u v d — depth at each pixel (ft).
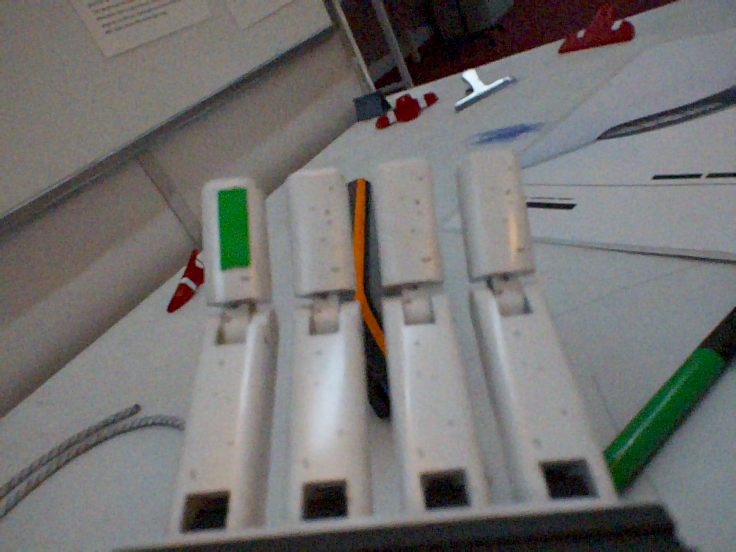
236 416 0.316
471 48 15.519
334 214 0.374
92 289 1.648
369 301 0.647
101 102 1.627
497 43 14.502
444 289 0.980
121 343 1.464
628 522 0.209
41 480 1.039
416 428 0.300
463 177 0.379
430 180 0.379
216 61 1.945
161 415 1.019
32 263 1.524
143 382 1.206
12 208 1.444
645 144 1.096
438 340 0.338
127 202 1.736
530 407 0.302
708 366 0.578
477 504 0.270
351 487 0.282
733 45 1.314
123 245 1.724
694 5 1.712
